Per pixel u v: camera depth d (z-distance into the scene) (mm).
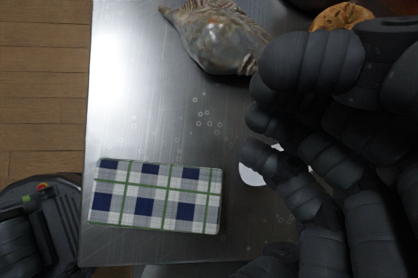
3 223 622
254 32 187
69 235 729
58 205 738
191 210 180
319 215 63
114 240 194
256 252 202
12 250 616
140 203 178
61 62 1049
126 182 179
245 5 231
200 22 175
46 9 1074
